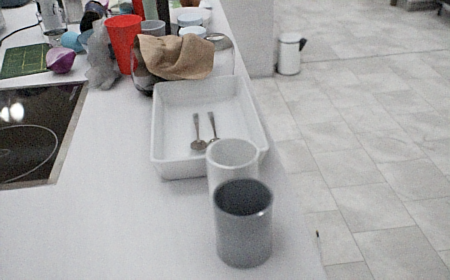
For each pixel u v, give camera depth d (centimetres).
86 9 133.4
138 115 91.1
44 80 108.4
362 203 196.4
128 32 101.5
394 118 257.6
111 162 77.0
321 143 238.8
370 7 444.1
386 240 177.0
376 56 337.0
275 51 355.1
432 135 240.5
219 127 84.4
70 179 73.4
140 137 83.7
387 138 240.0
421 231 180.4
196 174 71.1
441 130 244.3
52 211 66.7
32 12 160.9
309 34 385.2
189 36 92.5
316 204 197.2
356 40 367.7
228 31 133.1
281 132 250.2
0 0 164.5
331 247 175.2
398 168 216.9
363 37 372.9
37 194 70.4
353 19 414.5
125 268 56.6
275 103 280.0
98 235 61.9
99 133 85.6
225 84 93.5
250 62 305.5
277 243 59.1
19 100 98.9
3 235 62.8
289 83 303.8
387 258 169.2
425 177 209.9
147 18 116.0
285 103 279.4
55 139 83.9
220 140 64.5
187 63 92.6
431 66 316.9
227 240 53.2
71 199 68.9
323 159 226.1
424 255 169.6
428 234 178.8
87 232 62.5
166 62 93.7
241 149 65.7
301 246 58.4
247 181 56.7
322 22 411.2
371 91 288.0
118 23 107.9
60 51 110.2
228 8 282.0
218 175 60.0
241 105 89.6
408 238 177.4
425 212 189.7
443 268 164.0
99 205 67.4
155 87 89.8
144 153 79.0
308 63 331.5
